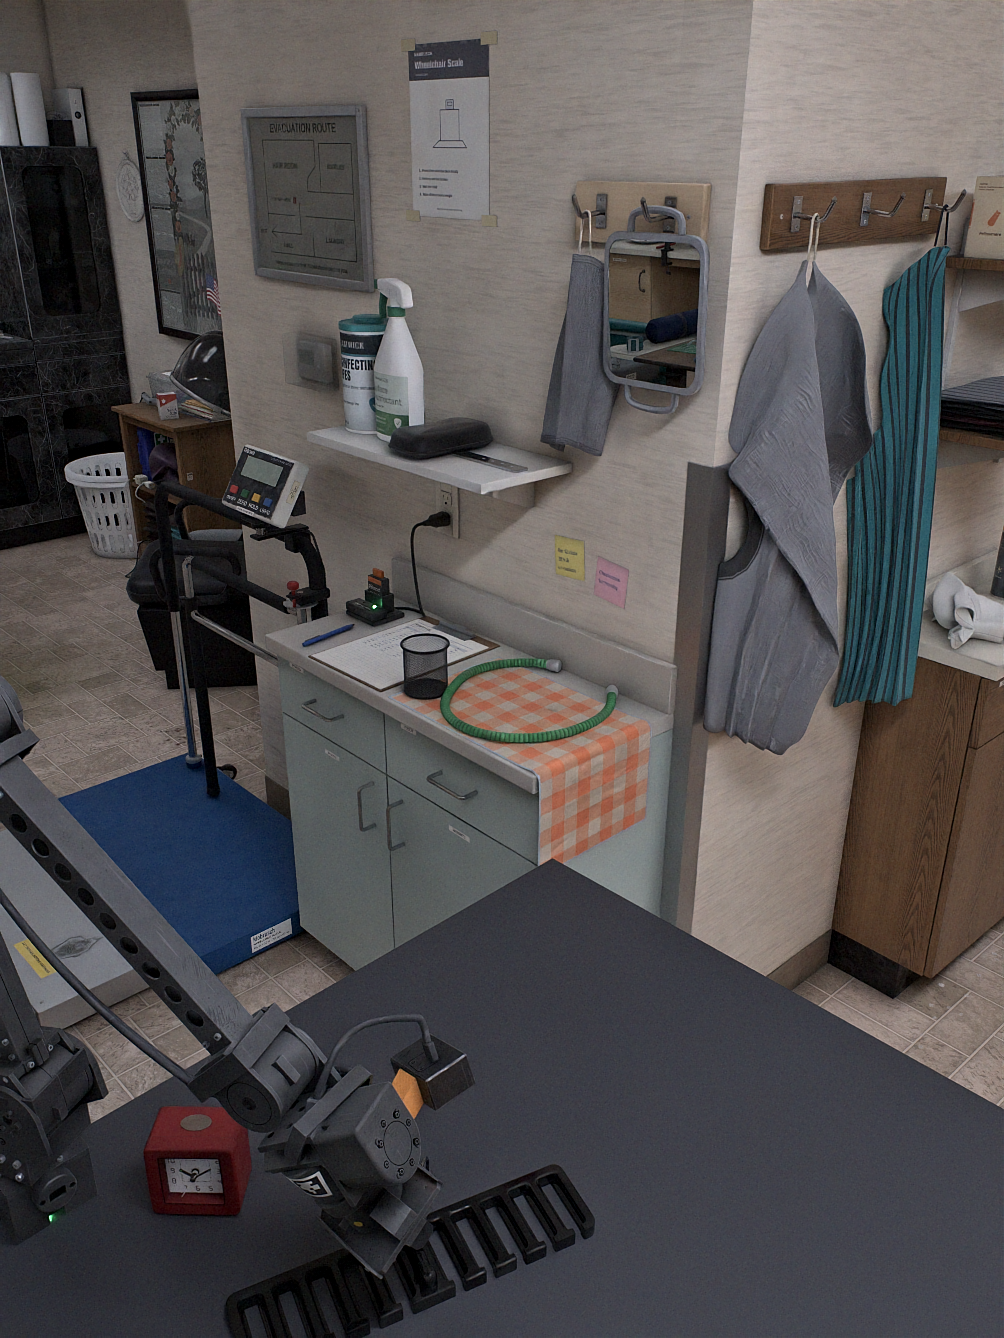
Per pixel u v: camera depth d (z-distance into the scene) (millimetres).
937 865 2429
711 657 1970
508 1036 1391
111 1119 1273
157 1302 1075
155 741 3744
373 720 2186
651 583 1994
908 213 1939
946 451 2258
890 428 2092
